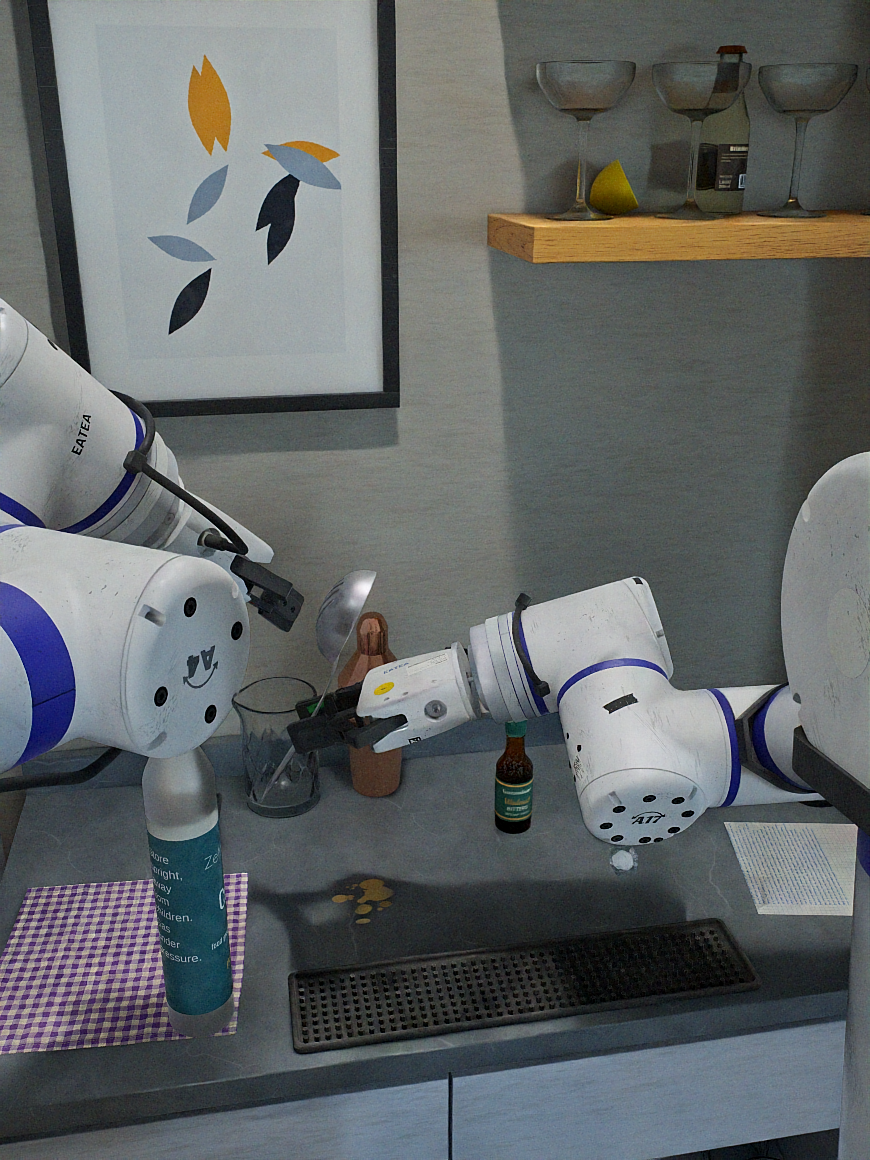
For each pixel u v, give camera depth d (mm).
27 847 1266
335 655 926
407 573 1374
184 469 1274
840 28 1230
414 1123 1046
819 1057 1116
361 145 1170
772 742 842
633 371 1332
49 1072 960
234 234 1179
